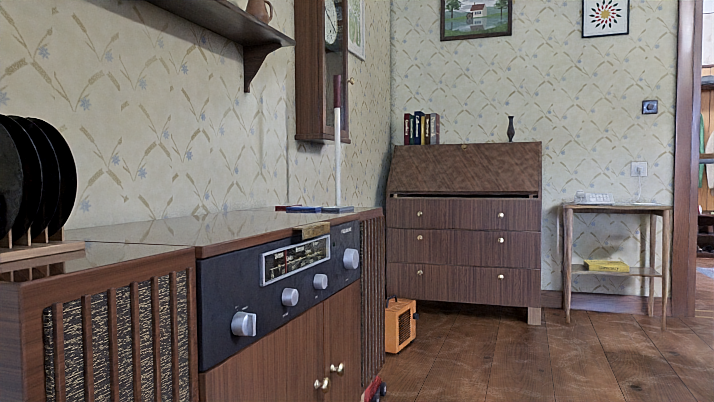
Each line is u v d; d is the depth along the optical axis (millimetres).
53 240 700
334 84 1812
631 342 2476
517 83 3156
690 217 2888
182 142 1359
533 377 2052
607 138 3007
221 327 769
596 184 3039
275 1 1851
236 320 792
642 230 2971
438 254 2910
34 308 484
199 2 1232
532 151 2882
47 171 648
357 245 1385
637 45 2931
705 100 5200
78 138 1044
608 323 2798
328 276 1184
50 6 980
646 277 2977
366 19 2892
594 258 3063
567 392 1907
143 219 1224
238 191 1626
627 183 2984
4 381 483
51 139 676
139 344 598
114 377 562
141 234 880
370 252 1496
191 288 690
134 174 1194
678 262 2901
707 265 4587
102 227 1013
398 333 2318
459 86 3273
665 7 2876
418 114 3184
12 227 638
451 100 3294
